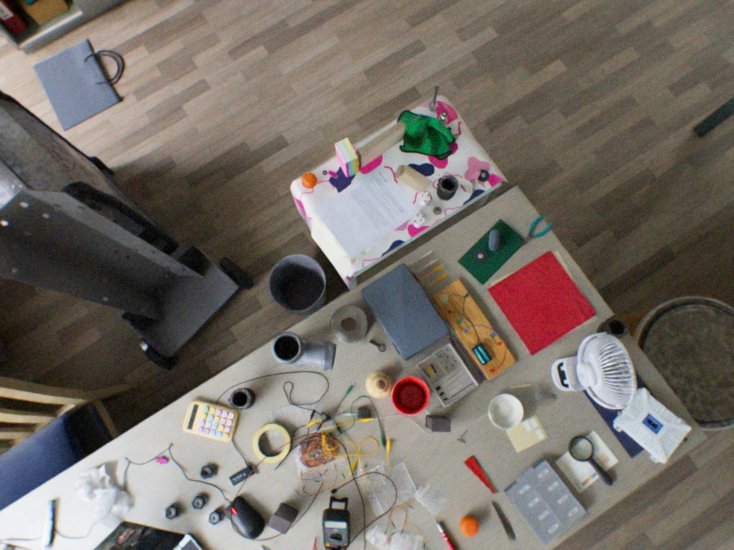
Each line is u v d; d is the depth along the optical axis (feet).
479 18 8.440
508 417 4.722
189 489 4.706
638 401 4.675
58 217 4.500
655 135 7.927
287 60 8.377
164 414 4.852
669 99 8.046
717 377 5.088
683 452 4.653
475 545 4.541
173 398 7.300
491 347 4.845
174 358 7.230
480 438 4.728
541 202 7.753
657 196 7.723
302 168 7.976
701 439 4.672
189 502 4.683
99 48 8.523
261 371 4.911
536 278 5.012
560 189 7.787
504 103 8.109
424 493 4.643
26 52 8.488
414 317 4.785
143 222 6.177
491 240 4.968
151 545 4.314
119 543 4.061
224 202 7.894
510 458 4.684
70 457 5.393
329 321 4.992
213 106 8.241
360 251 5.254
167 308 7.153
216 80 8.337
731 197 7.686
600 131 7.966
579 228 7.652
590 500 4.592
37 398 5.113
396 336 4.753
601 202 7.727
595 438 4.696
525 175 7.850
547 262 5.042
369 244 5.280
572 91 8.120
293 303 7.523
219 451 4.768
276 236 7.758
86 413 5.808
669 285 7.438
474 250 5.092
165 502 4.688
